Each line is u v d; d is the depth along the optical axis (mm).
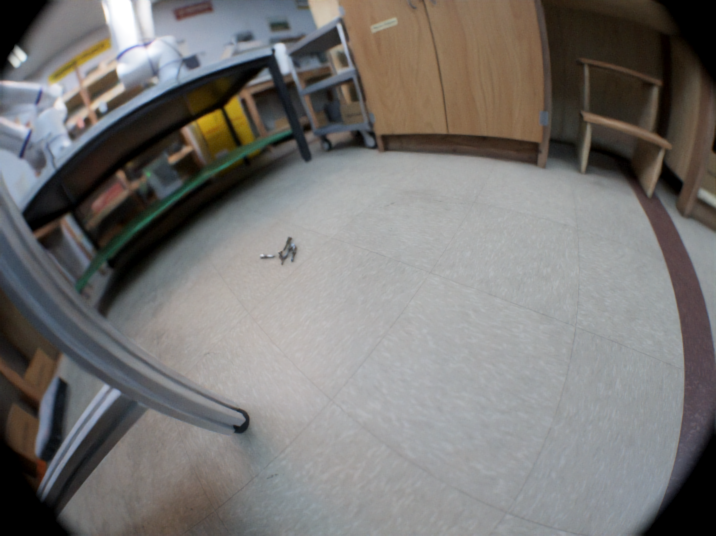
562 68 529
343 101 1471
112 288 1001
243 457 243
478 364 281
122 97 1169
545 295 317
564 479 109
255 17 1865
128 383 140
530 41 356
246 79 1191
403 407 269
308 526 155
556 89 625
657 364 117
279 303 491
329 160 1272
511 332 297
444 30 504
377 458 222
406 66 699
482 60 511
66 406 290
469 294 376
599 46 305
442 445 214
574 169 580
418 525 138
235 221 972
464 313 352
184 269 778
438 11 456
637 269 245
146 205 1881
